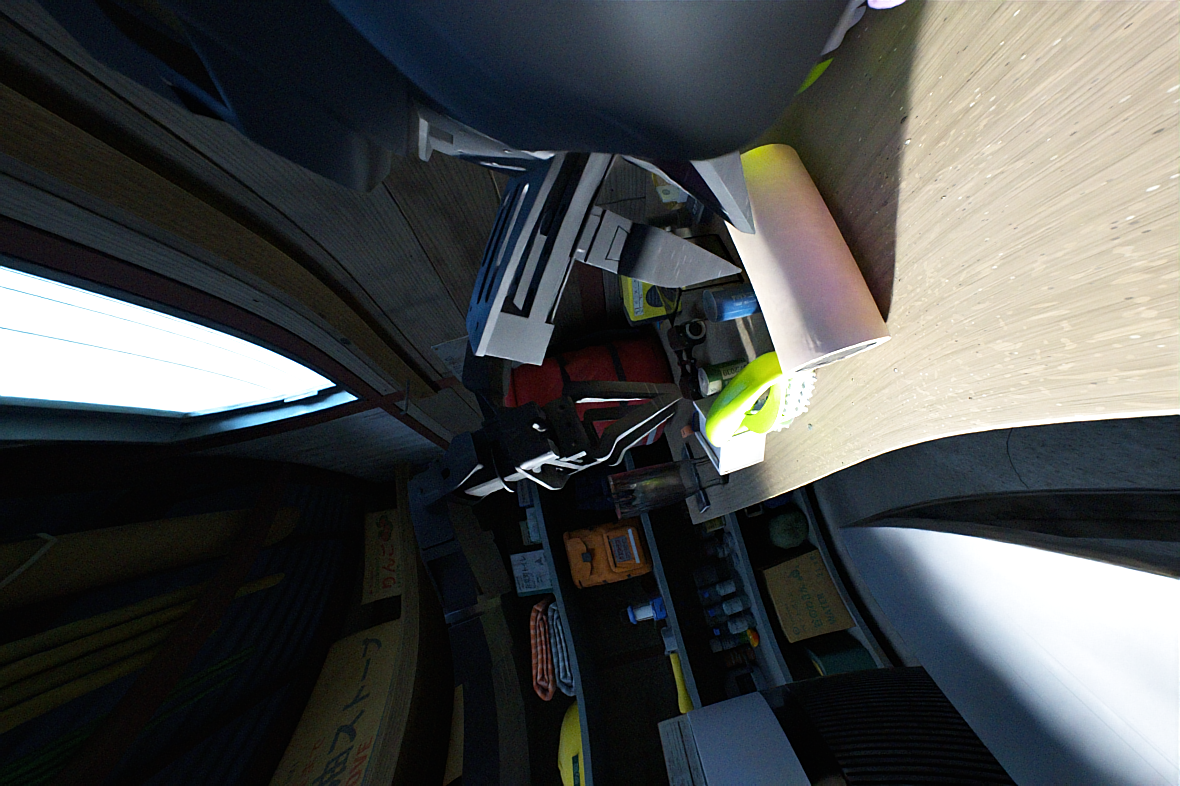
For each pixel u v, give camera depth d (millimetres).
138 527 1011
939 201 152
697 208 383
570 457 221
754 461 425
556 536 1752
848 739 637
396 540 1507
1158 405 128
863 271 196
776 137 236
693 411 716
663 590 1401
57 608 1167
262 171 444
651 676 1581
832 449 274
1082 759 305
